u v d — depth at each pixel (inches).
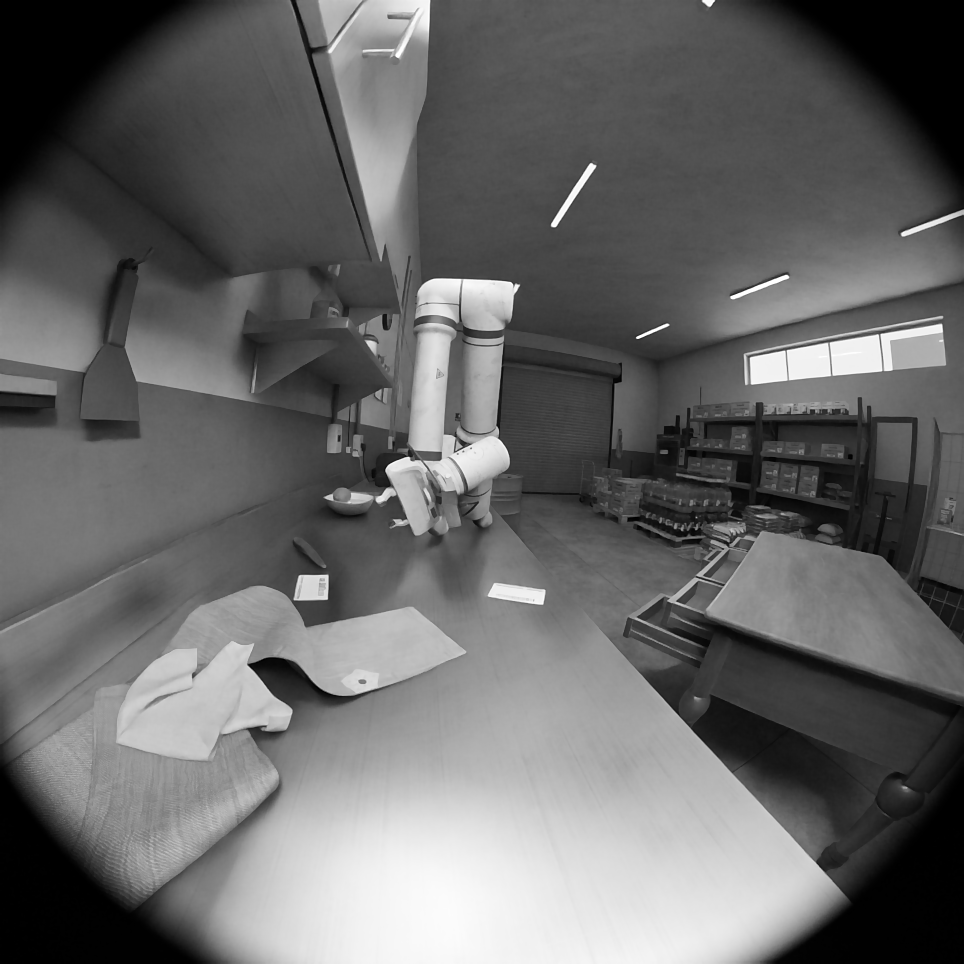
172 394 13.08
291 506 31.28
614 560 123.83
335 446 47.50
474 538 34.51
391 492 26.01
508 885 3.31
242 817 3.39
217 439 18.85
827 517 120.29
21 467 3.54
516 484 103.75
